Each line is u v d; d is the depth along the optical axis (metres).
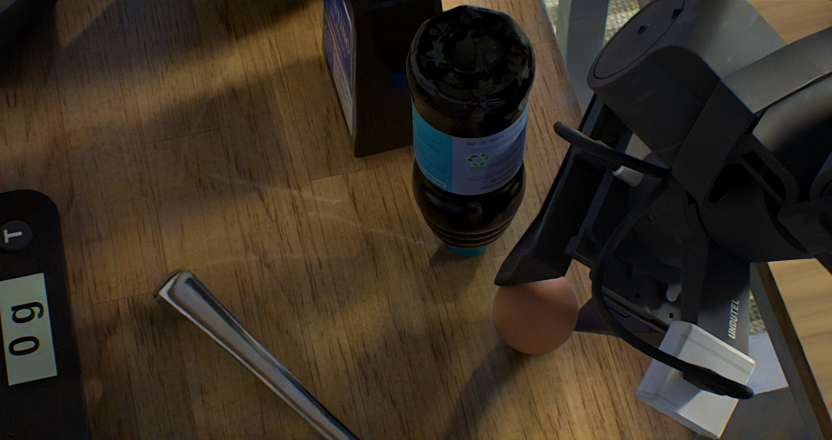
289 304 0.894
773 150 0.654
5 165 0.942
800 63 0.659
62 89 0.968
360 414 0.861
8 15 0.933
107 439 0.855
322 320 0.889
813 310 0.842
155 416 0.862
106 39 0.986
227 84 0.968
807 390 0.833
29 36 0.988
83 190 0.933
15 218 0.903
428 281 0.900
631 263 0.773
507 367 0.873
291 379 0.857
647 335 0.816
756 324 1.901
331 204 0.926
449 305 0.892
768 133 0.654
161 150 0.945
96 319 0.891
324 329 0.886
